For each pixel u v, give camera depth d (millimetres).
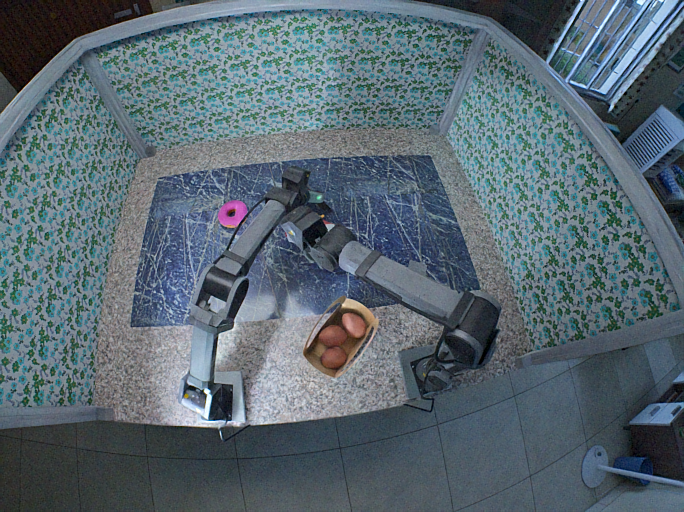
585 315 546
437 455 1305
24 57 788
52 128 483
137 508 965
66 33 810
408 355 715
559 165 595
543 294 702
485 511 1127
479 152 951
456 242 912
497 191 883
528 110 663
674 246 297
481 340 333
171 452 1174
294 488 1175
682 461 806
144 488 1036
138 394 599
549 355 639
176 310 725
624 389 1480
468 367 415
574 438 1325
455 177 1056
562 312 626
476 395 1480
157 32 592
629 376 1530
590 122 443
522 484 1199
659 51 1185
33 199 440
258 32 688
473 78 885
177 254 805
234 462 1207
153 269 773
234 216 849
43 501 820
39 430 1025
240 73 806
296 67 830
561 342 625
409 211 953
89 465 1018
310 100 967
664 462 919
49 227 497
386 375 701
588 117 444
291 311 761
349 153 1060
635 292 405
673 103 1737
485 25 690
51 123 477
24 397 339
